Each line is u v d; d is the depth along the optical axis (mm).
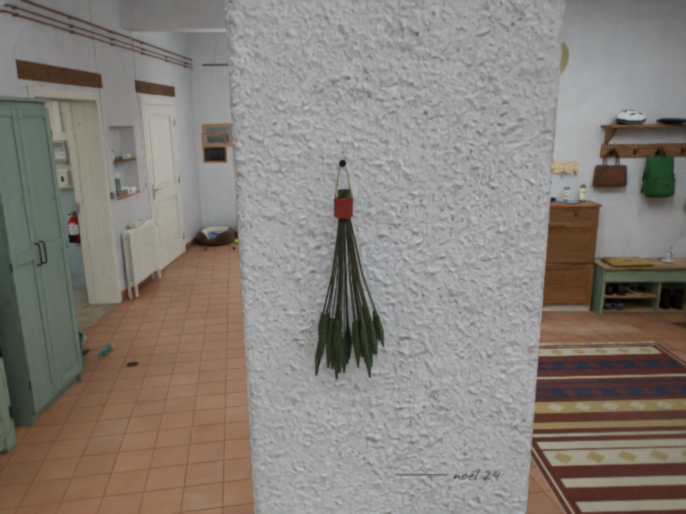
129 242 5946
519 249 710
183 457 3178
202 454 3203
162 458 3171
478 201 697
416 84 666
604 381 3996
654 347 4563
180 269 7197
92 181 5585
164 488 2912
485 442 776
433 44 655
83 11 5183
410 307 733
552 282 5362
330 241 715
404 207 702
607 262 5324
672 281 5222
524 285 721
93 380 4142
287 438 785
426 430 775
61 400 3851
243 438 3360
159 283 6594
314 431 781
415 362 751
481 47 654
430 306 732
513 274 718
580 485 2880
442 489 797
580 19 5054
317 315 740
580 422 3469
